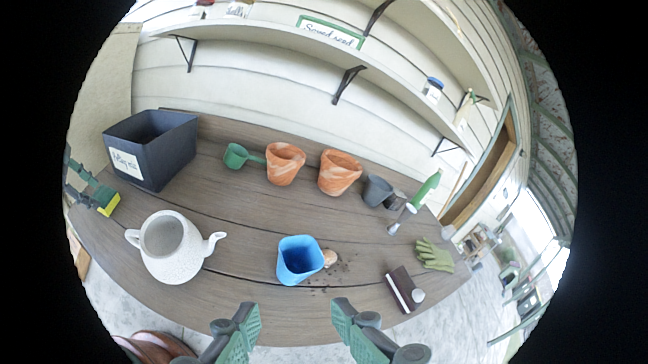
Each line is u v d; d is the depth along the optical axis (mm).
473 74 288
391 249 412
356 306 240
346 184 488
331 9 292
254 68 408
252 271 234
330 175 468
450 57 311
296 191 475
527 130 552
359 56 267
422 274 357
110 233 85
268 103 500
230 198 347
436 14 150
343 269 309
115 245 85
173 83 348
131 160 161
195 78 374
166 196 249
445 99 517
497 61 267
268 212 365
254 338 56
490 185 1101
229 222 295
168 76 319
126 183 183
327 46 263
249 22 186
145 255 96
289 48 366
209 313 137
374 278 310
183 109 436
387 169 702
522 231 1880
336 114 558
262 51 378
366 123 590
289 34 235
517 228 2167
